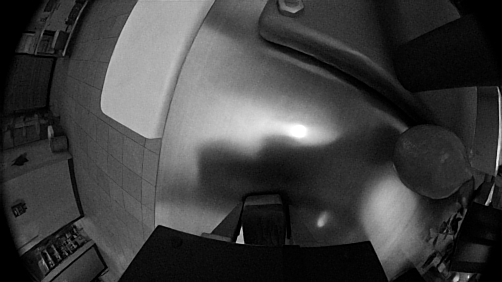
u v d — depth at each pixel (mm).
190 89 120
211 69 115
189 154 132
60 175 1063
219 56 112
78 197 1486
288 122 116
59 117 1269
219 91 118
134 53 218
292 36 82
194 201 141
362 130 110
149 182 1086
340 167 118
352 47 73
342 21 69
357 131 110
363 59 74
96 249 1839
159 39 208
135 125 246
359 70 82
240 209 118
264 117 118
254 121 119
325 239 133
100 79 977
